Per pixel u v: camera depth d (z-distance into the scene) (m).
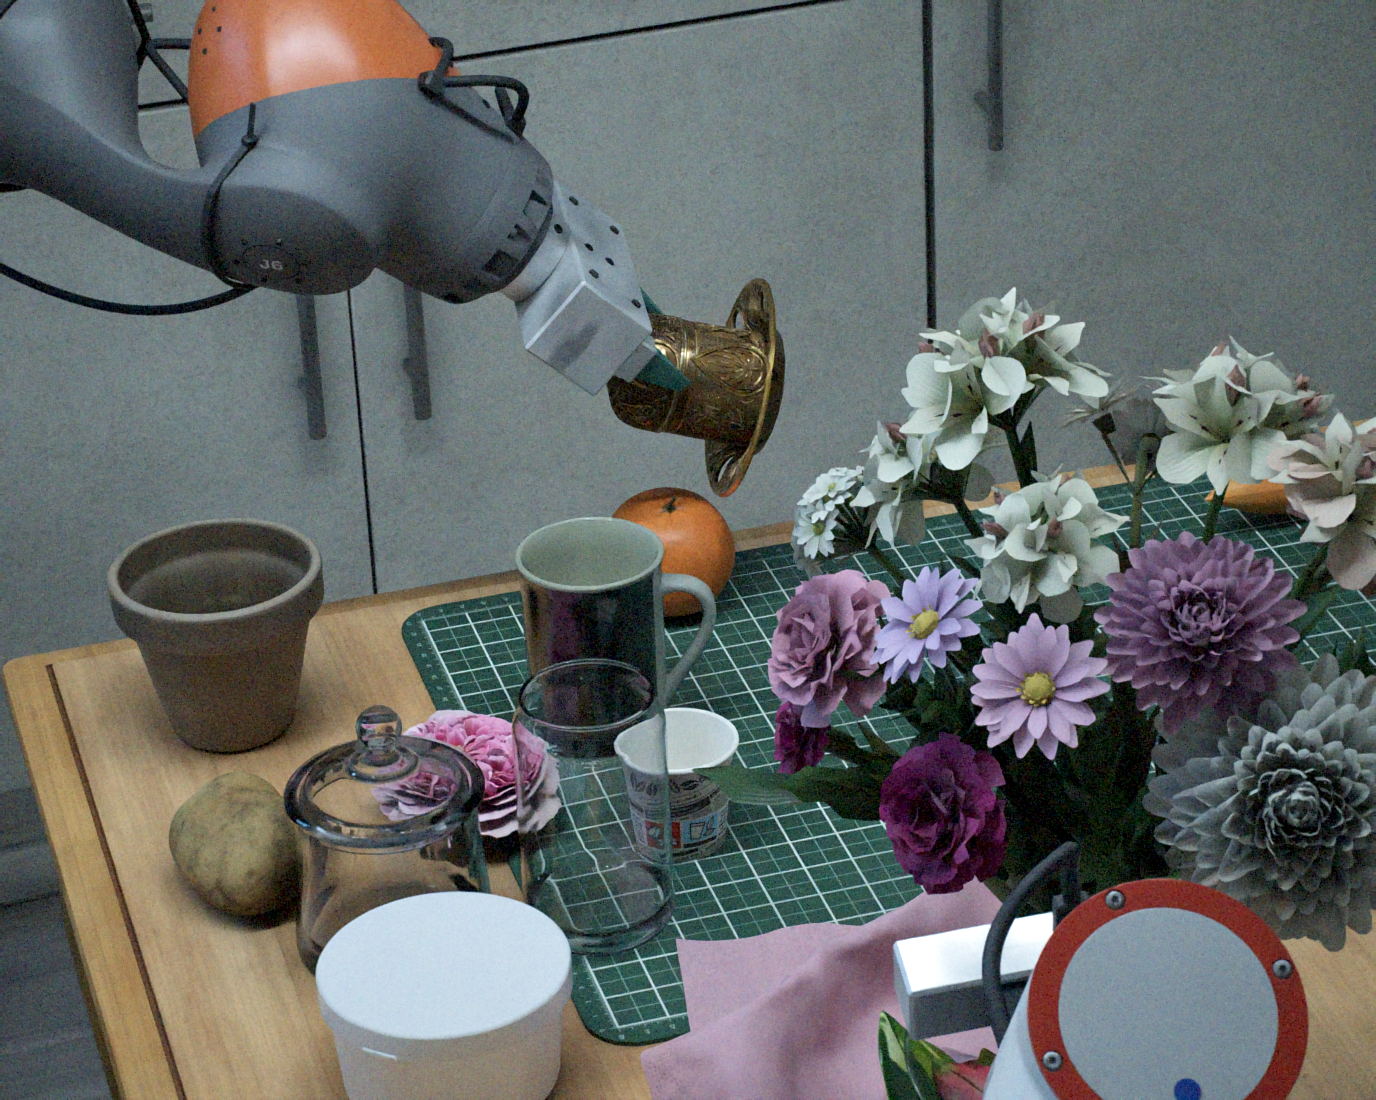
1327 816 1.597
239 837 2.063
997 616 1.741
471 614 2.342
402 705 2.261
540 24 3.185
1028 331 1.675
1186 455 1.670
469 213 2.170
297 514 3.308
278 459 3.281
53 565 3.260
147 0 3.077
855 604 1.708
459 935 1.936
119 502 3.254
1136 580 1.614
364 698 2.269
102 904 2.105
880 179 3.340
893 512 1.724
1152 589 1.612
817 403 3.415
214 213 2.124
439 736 2.146
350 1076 1.917
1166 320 3.487
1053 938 1.166
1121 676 1.616
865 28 3.275
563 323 2.192
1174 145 3.413
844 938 1.959
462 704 2.254
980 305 1.686
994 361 1.656
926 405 1.675
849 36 3.273
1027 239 3.409
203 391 3.234
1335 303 3.534
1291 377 1.680
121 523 3.263
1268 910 1.615
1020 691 1.621
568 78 3.212
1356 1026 1.964
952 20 3.296
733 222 3.315
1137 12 3.346
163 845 2.146
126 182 2.142
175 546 2.247
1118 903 1.171
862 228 3.355
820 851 2.110
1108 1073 1.153
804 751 1.765
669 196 3.286
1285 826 1.596
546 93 3.212
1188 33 3.370
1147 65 3.371
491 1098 1.900
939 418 1.668
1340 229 3.501
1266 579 1.618
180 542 2.248
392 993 1.897
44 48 2.160
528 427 3.339
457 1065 1.883
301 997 2.019
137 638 2.178
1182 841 1.625
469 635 2.321
